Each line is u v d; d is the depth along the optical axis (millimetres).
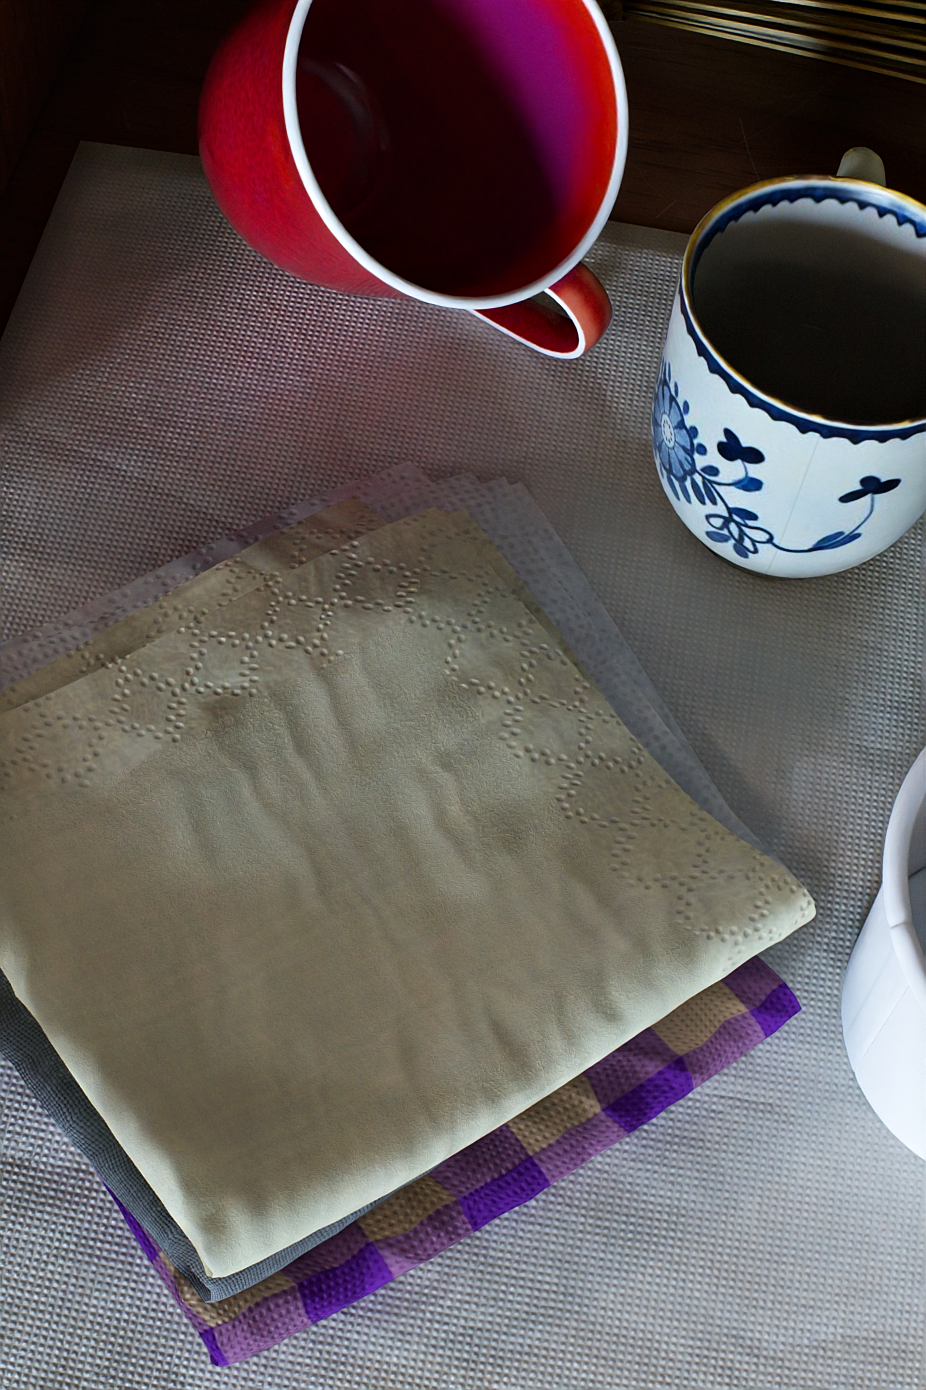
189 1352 324
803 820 380
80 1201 335
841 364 410
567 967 337
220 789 357
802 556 378
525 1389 324
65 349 426
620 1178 344
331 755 362
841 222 376
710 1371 327
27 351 425
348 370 427
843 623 403
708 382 351
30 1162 338
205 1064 326
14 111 440
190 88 468
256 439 416
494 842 355
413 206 443
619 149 406
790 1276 336
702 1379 327
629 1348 329
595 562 406
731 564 407
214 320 432
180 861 350
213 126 391
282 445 416
